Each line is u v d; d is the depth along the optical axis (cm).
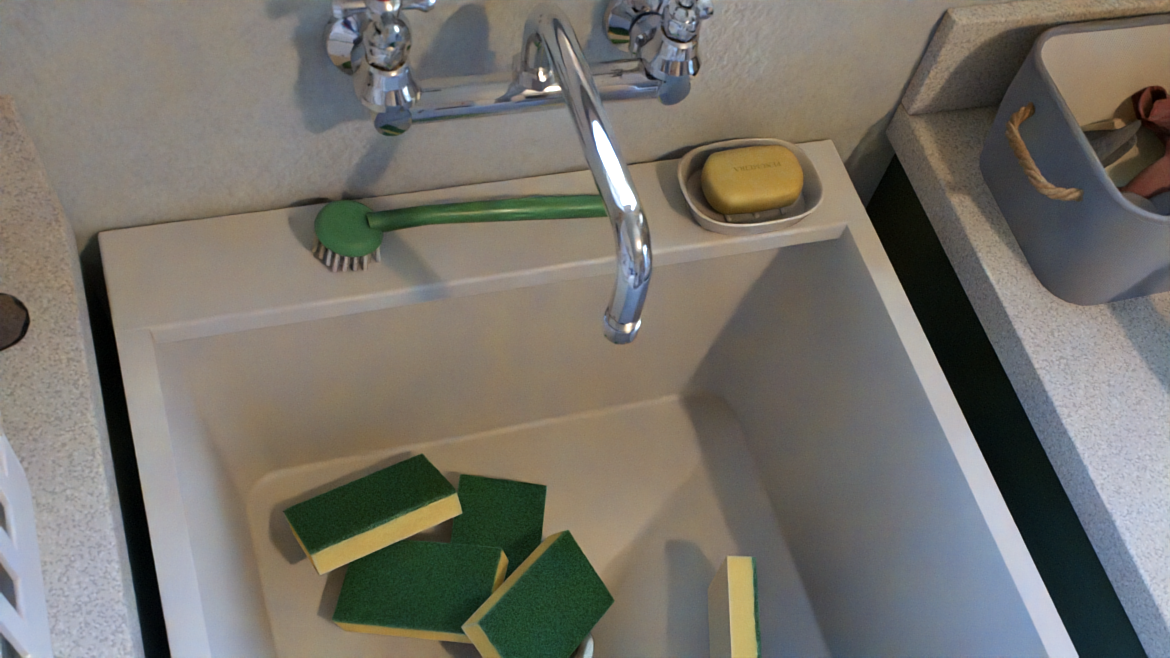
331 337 94.9
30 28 65.7
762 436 117.8
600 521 114.8
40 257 75.9
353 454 112.2
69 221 80.3
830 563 109.3
